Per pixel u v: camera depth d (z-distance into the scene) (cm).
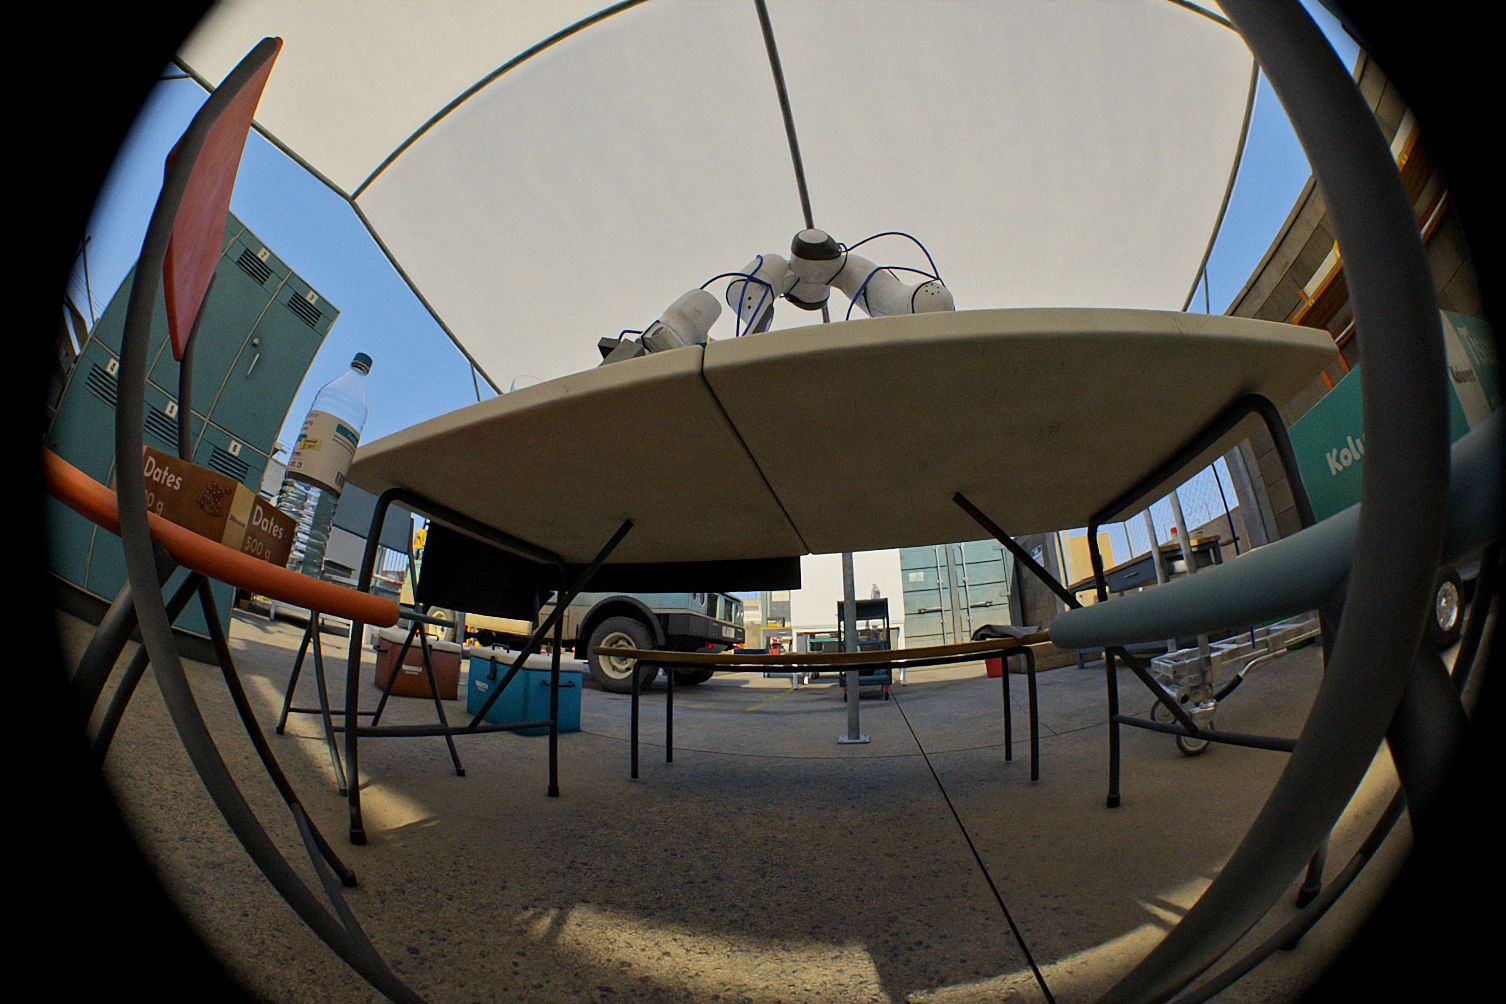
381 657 153.9
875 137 159.6
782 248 218.9
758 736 193.4
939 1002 21.0
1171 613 10.5
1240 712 70.9
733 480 60.5
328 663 154.0
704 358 38.7
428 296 227.6
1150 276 192.0
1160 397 37.2
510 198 174.8
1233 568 7.8
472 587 94.5
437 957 17.7
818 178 182.6
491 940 25.4
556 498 67.1
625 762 129.7
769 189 189.0
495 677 157.8
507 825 61.1
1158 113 105.1
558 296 236.6
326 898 15.3
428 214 173.9
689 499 67.5
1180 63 75.5
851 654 112.5
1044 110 127.0
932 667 635.0
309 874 16.9
